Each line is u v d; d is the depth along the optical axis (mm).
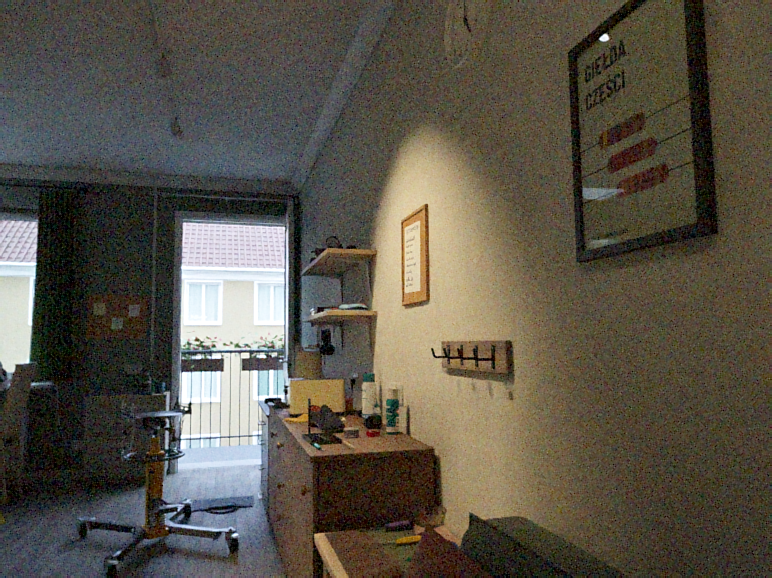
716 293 889
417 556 1049
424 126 2193
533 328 1408
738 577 844
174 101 3675
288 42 3037
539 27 1400
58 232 5062
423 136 2202
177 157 4884
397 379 2483
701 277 917
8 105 3794
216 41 3019
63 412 5037
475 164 1744
